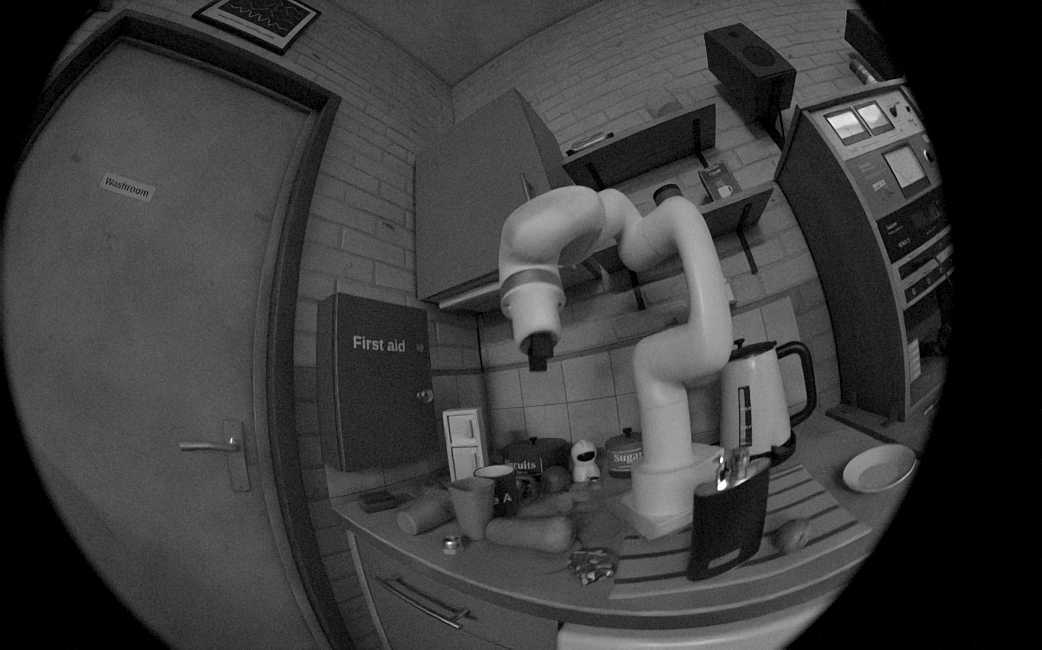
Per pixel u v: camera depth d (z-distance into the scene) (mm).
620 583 165
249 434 436
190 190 437
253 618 183
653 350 351
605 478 496
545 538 264
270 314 539
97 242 221
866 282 186
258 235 584
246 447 418
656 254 404
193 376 378
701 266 297
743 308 528
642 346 380
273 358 471
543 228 305
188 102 413
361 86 907
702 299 284
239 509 338
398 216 897
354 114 846
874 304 163
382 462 484
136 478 181
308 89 690
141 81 258
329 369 501
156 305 341
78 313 167
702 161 638
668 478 276
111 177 242
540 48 1162
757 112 443
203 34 347
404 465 624
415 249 920
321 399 509
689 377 300
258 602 225
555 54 1087
